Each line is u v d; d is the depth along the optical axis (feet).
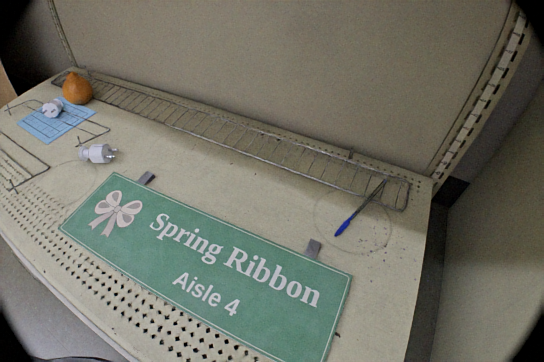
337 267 1.135
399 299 1.039
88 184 1.426
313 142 1.715
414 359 1.378
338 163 1.584
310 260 1.117
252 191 1.419
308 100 1.592
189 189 1.420
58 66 2.749
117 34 1.958
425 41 1.091
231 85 1.793
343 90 1.444
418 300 1.617
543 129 1.104
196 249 1.152
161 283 1.054
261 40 1.465
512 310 0.897
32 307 1.481
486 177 1.622
